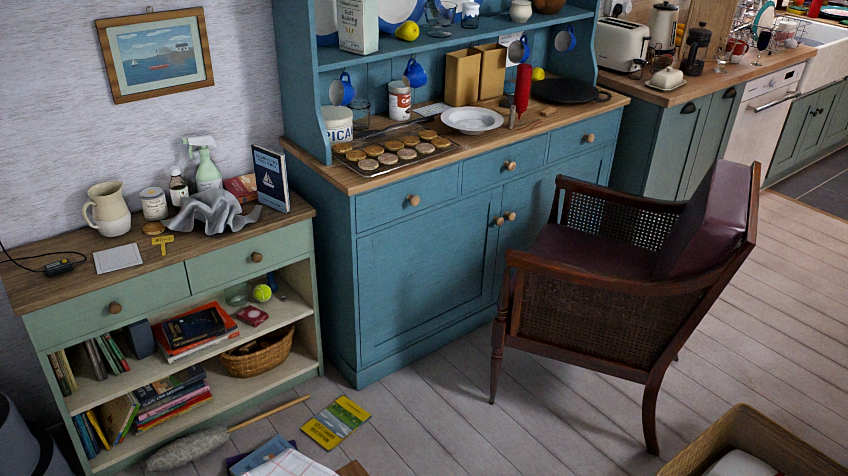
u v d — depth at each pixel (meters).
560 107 2.578
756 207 1.887
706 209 1.858
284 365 2.440
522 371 2.558
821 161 4.290
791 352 2.697
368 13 2.002
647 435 2.199
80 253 1.851
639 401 2.442
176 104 1.999
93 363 1.957
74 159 1.884
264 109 2.194
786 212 3.697
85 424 2.000
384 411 2.365
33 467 1.883
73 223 1.965
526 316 2.170
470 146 2.241
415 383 2.487
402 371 2.540
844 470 1.981
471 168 2.292
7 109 1.722
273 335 2.543
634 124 2.791
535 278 2.079
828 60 3.462
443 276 2.482
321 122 2.034
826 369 2.617
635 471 2.175
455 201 2.318
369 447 2.227
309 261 2.210
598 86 2.801
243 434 2.259
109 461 2.058
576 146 2.633
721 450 2.252
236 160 2.214
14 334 2.005
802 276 3.164
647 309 2.013
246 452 2.182
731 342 2.739
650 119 2.720
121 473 2.111
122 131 1.934
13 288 1.713
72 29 1.733
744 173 2.059
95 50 1.791
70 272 1.779
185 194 2.059
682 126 2.831
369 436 2.267
